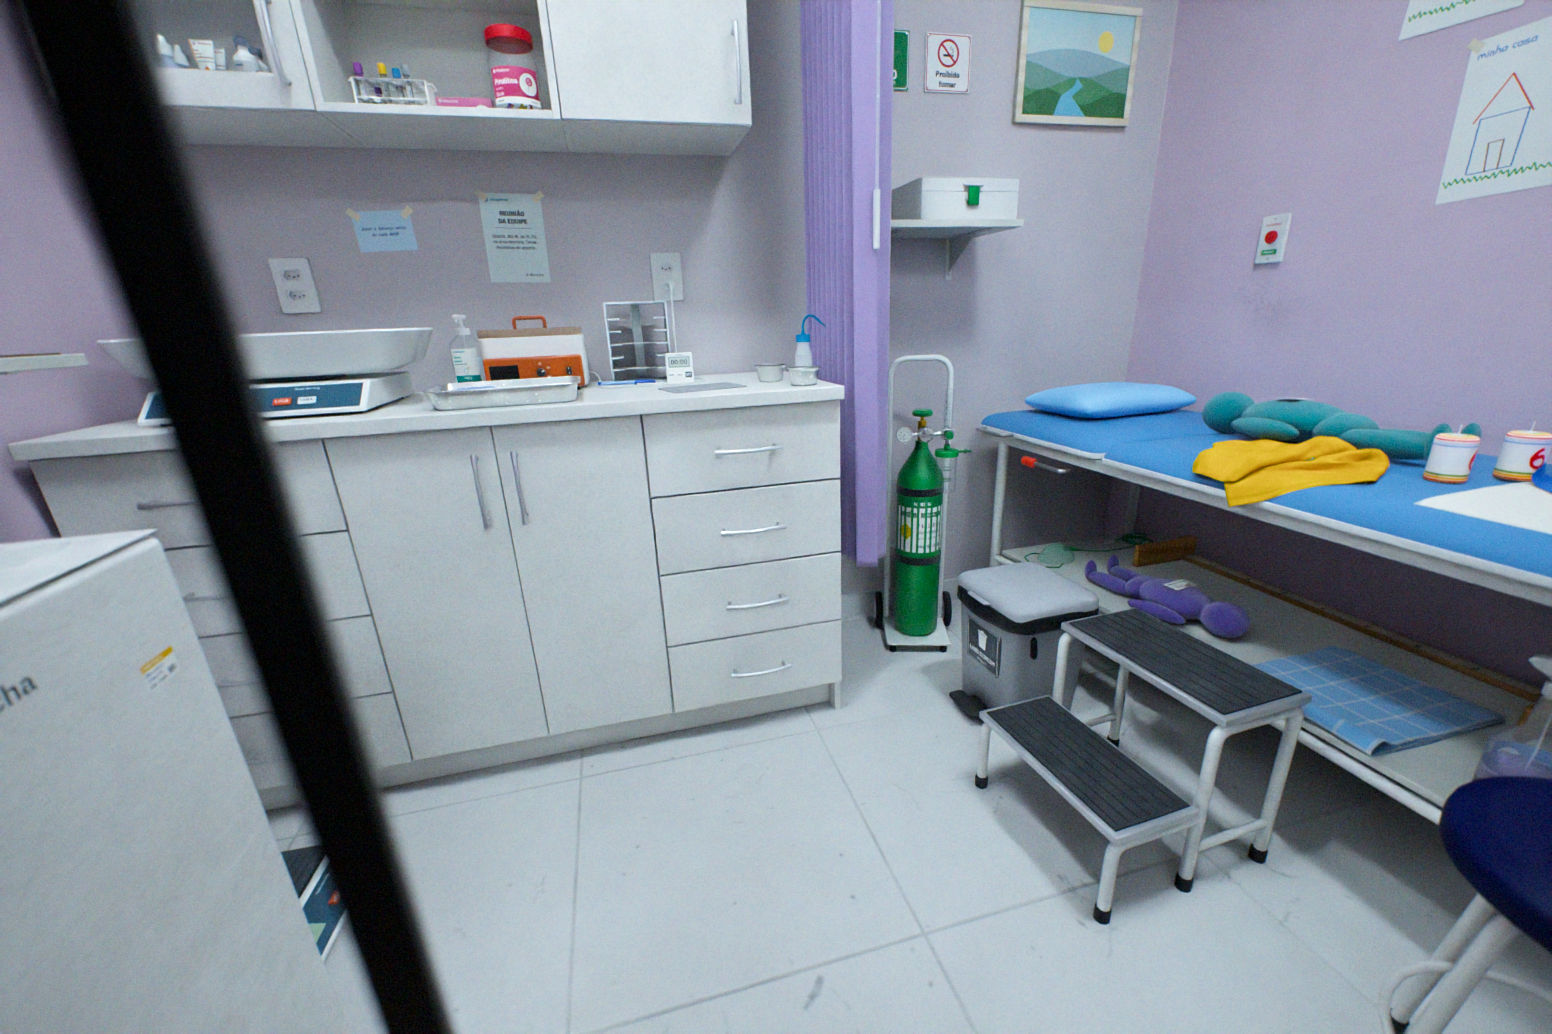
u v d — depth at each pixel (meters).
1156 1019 0.946
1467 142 1.298
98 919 0.517
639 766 1.533
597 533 1.374
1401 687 1.254
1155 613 1.562
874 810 1.367
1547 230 1.205
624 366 1.780
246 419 0.128
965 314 2.001
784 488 1.457
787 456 1.435
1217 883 1.163
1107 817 1.068
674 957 1.068
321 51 1.242
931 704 1.727
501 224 1.597
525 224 1.611
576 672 1.462
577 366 1.520
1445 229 1.349
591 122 1.363
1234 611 1.444
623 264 1.699
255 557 0.135
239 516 0.132
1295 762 1.457
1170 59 1.918
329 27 1.300
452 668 1.383
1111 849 1.051
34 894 0.468
